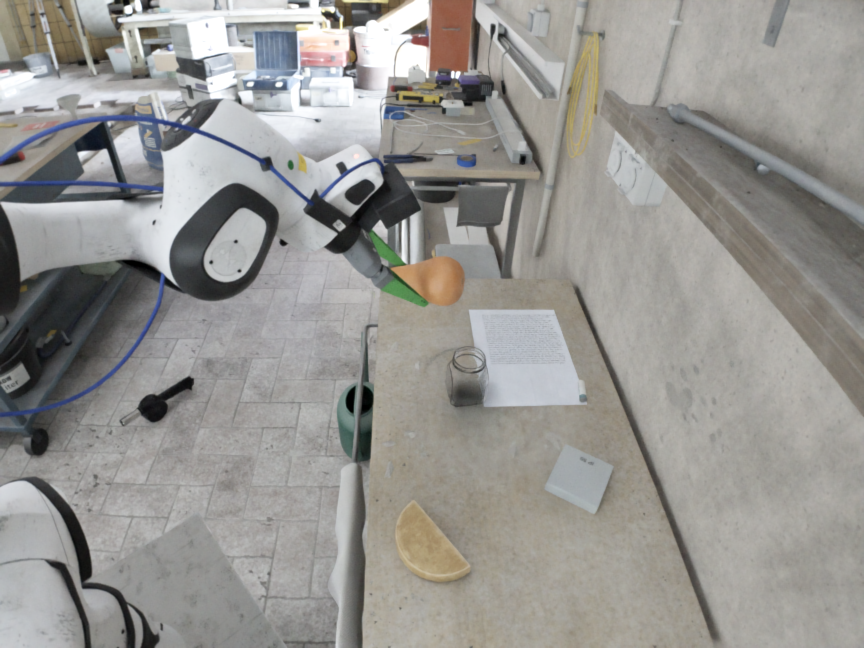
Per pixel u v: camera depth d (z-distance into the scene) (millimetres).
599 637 643
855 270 376
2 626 374
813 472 502
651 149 556
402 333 1106
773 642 538
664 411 842
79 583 470
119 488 1558
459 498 805
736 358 647
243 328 2195
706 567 695
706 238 716
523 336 1114
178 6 5263
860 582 424
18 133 1807
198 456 1678
